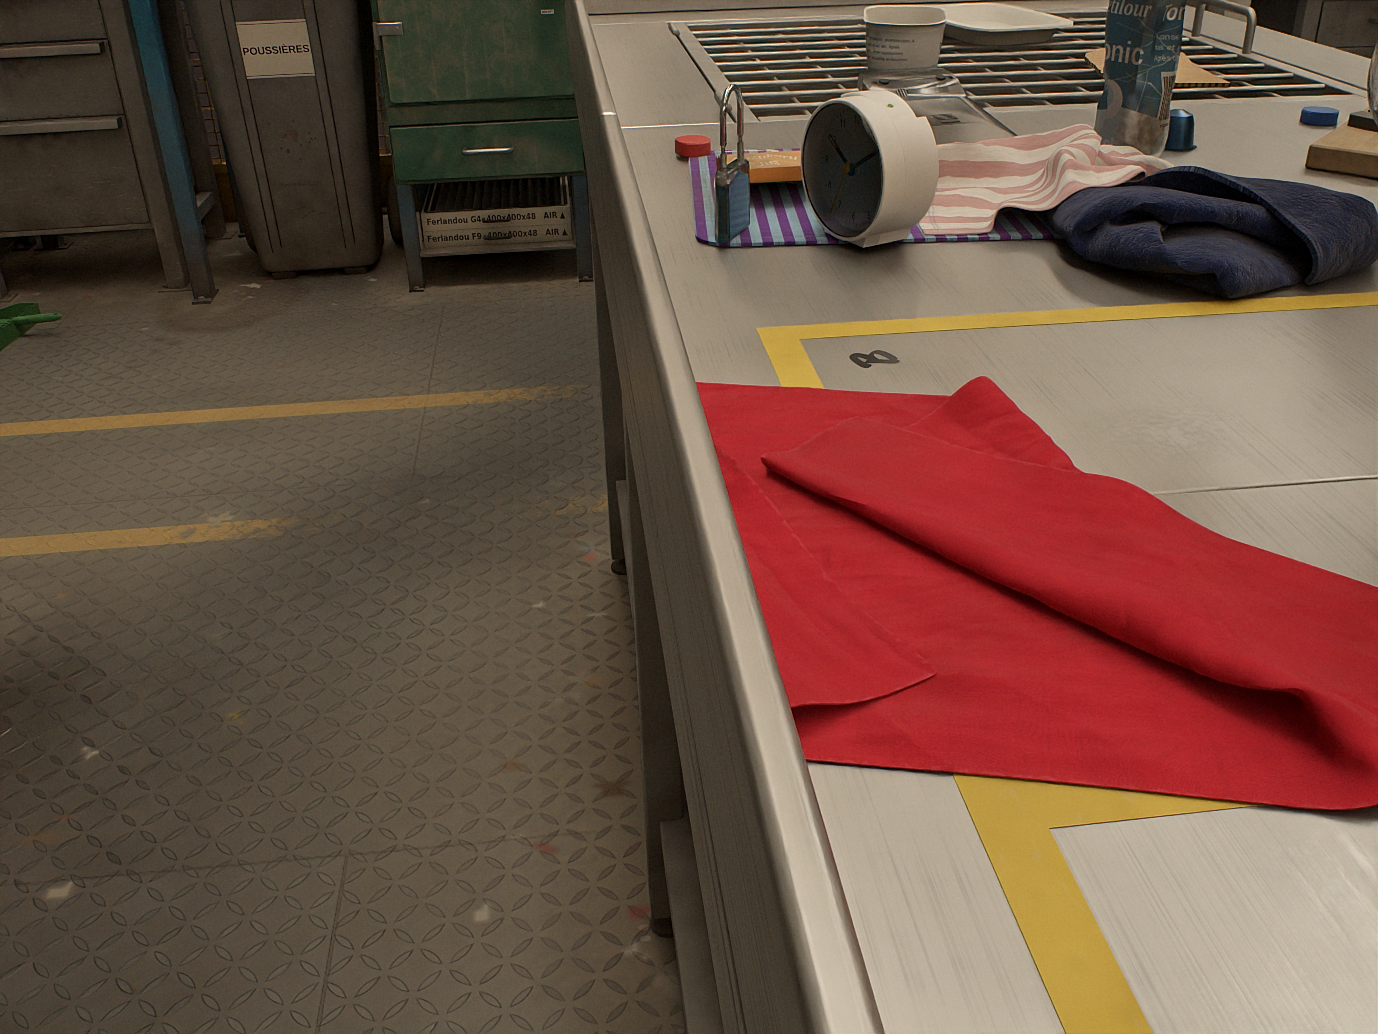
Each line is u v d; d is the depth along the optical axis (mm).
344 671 1852
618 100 1162
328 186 3313
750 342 624
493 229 3338
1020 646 392
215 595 2042
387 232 3823
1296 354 598
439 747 1697
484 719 1748
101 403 2734
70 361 2956
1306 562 434
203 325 3148
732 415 546
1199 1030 268
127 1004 1331
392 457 2471
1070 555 430
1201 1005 274
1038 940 291
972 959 287
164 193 3261
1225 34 1449
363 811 1589
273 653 1896
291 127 3213
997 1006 275
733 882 271
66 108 3152
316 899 1460
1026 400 557
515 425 2589
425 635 1930
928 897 304
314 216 3355
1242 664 358
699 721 330
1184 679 376
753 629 267
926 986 281
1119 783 336
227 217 3954
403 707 1775
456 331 3070
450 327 3095
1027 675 379
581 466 2420
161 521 2263
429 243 3336
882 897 304
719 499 318
